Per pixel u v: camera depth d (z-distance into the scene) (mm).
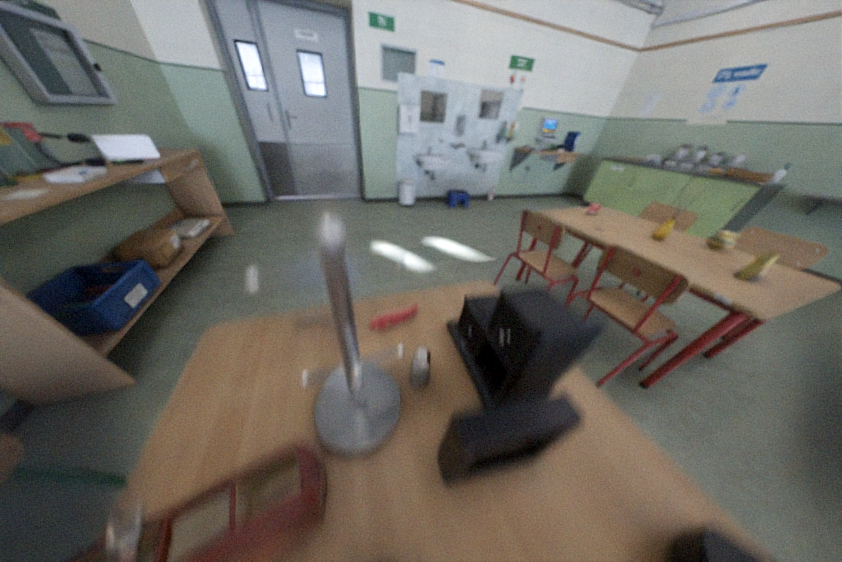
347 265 226
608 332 1596
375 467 337
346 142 3308
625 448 381
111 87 1603
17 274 993
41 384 931
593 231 1425
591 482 341
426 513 301
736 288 976
